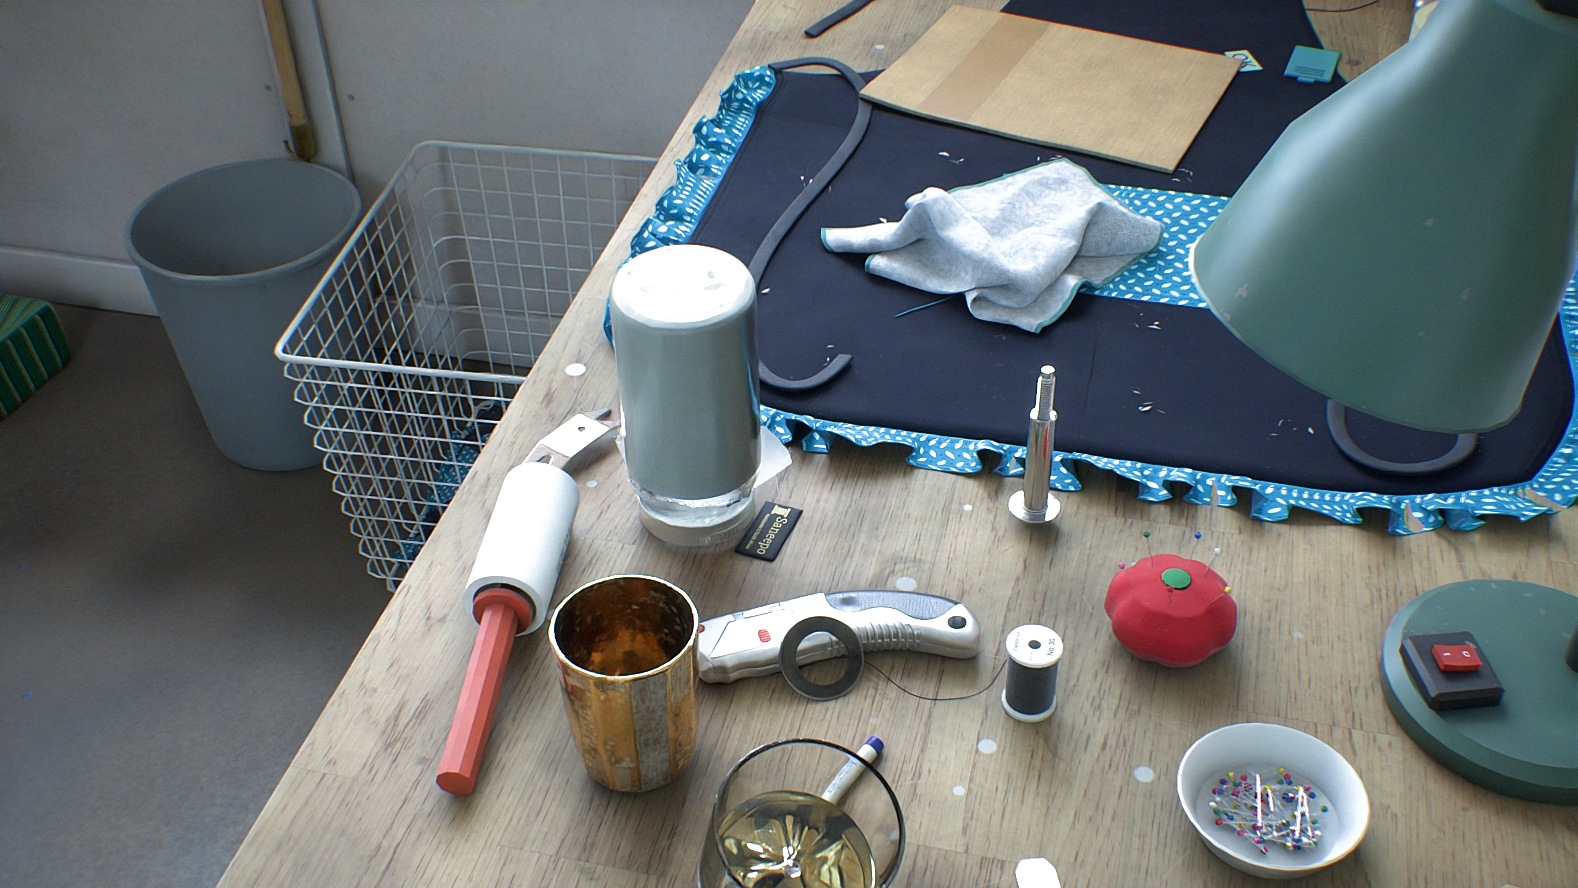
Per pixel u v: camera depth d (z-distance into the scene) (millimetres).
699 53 2163
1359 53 1547
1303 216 698
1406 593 1008
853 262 1290
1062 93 1485
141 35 2350
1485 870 855
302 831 884
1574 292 1241
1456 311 680
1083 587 1016
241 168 2348
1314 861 857
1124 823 881
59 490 2344
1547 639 946
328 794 902
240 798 1924
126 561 2231
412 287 2518
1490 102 664
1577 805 886
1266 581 1018
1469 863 859
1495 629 952
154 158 2481
